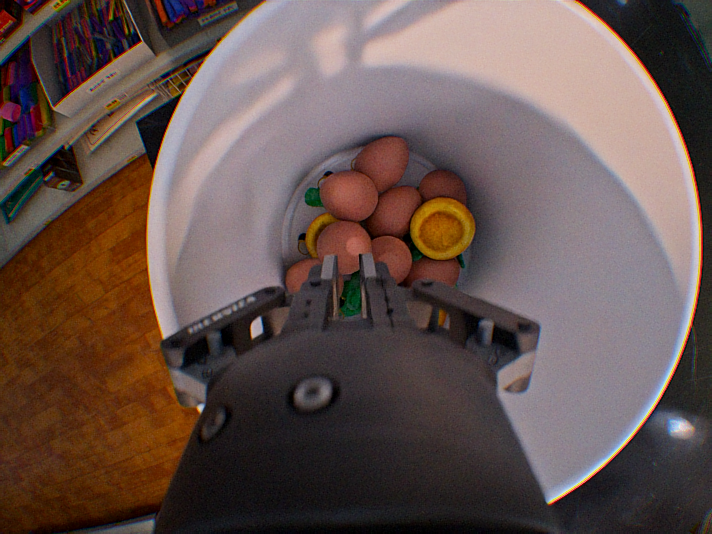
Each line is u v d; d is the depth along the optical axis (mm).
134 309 1185
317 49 207
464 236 436
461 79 289
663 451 628
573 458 190
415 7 192
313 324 114
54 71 633
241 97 183
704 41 565
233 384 67
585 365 249
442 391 60
